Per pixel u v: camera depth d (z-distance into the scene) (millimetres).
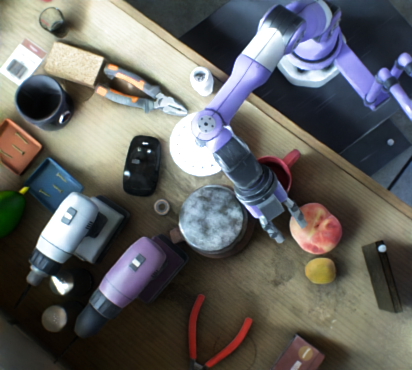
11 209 1230
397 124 2138
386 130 2123
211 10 2261
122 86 1322
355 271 1221
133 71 1324
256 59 974
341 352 1201
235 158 953
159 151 1279
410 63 1107
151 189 1260
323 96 1407
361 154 2118
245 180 985
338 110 1399
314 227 1171
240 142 951
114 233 1237
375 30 1418
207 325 1232
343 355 1200
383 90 1288
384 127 2125
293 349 1165
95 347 1246
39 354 1206
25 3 1371
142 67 1324
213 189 1092
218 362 1220
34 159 1304
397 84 1105
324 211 1177
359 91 1318
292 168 1263
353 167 1252
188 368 1223
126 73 1297
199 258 1253
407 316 1200
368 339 1200
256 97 1291
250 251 1246
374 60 1408
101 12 1351
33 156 1294
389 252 1221
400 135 2116
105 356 1242
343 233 1234
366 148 2120
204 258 1252
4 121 1312
